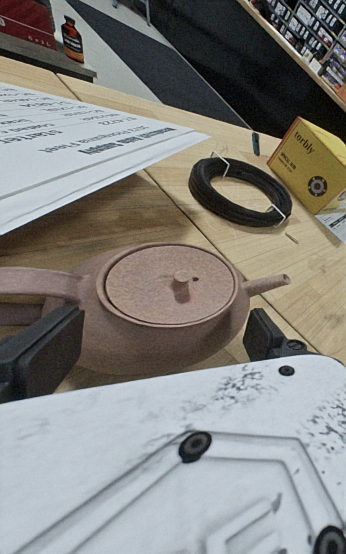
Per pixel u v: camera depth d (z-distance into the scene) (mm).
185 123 340
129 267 104
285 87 1793
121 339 93
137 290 103
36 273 76
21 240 136
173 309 109
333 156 376
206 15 1741
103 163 130
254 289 160
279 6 3284
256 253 289
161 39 1967
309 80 1682
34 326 56
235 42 1763
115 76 1235
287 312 268
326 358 70
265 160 457
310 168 408
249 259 275
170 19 1900
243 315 153
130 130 172
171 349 107
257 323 107
